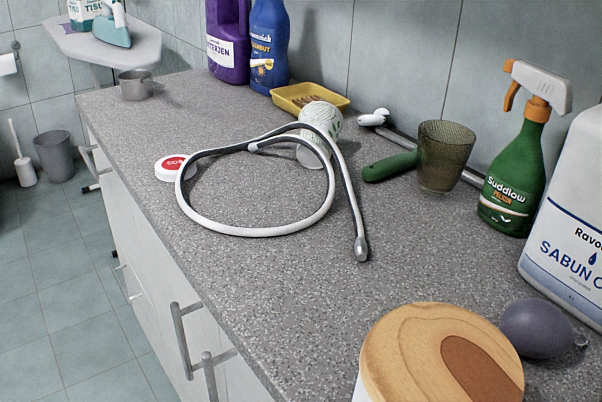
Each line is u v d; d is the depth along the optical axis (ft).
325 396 1.240
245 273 1.667
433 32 2.279
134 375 4.338
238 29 3.225
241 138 2.609
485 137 2.225
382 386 0.933
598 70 1.610
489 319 1.479
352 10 2.736
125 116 2.879
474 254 1.773
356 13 2.716
